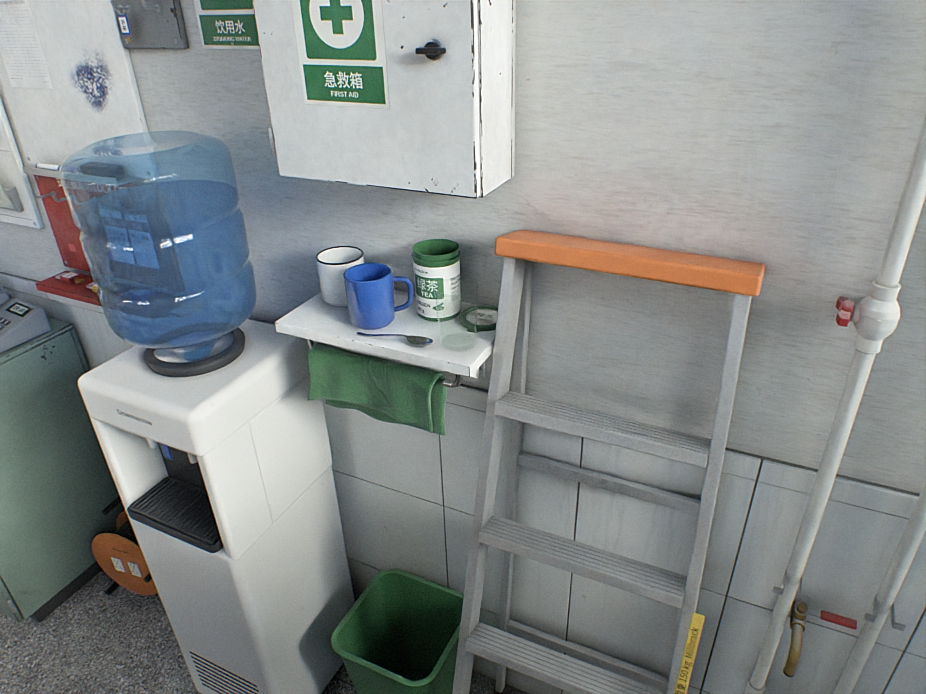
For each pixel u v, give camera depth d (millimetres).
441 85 886
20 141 1535
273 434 1292
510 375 1127
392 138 957
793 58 816
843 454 1029
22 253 1780
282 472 1343
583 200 1023
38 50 1366
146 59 1271
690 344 1056
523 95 987
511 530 1177
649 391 1129
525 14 931
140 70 1291
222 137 1279
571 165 1005
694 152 919
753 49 830
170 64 1251
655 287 1037
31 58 1387
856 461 1024
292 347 1300
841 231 884
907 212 790
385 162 981
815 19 787
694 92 884
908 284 877
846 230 880
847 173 848
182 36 1192
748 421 1074
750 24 819
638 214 995
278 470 1330
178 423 1116
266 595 1374
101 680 1735
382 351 1080
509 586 1466
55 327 1778
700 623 1047
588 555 1122
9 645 1829
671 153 934
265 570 1355
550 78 958
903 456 988
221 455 1170
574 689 1172
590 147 980
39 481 1797
